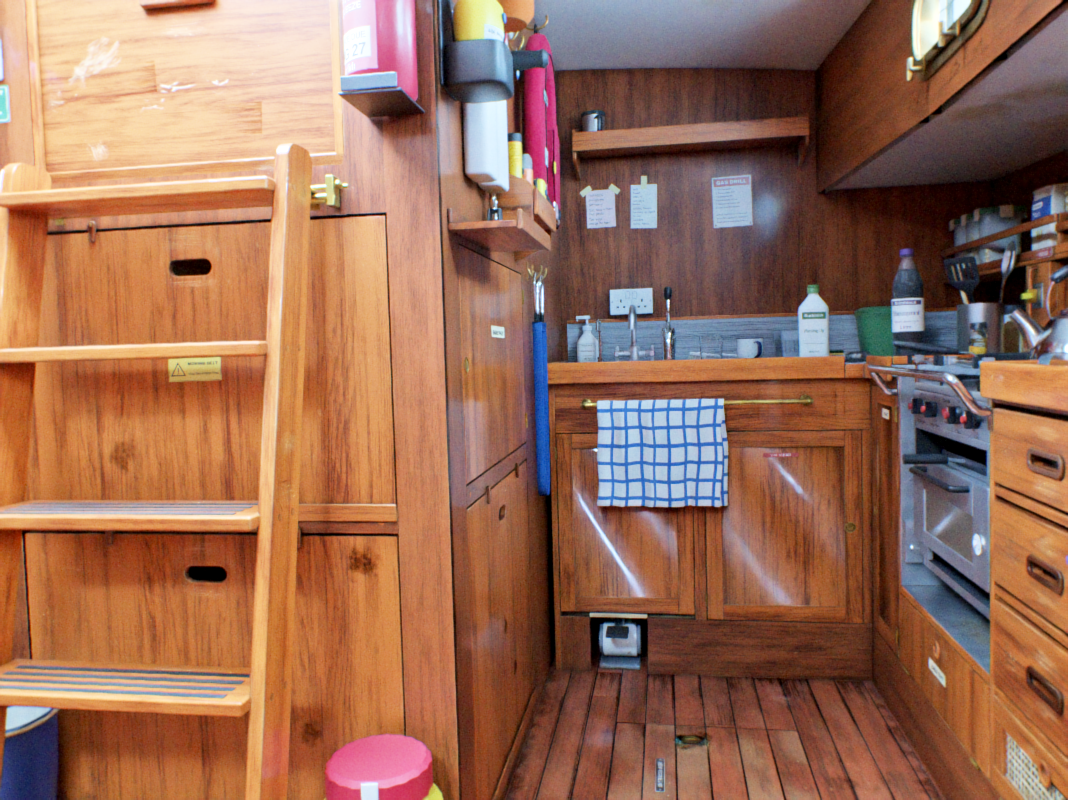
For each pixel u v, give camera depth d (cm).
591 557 242.5
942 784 172.9
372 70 122.4
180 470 144.5
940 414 175.1
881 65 211.1
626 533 240.4
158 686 118.2
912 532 196.9
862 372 224.7
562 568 243.6
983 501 151.8
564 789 179.4
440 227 134.9
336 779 123.9
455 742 139.1
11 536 130.9
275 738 117.1
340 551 140.6
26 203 129.0
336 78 135.9
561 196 290.2
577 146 272.3
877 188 273.1
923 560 198.6
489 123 150.6
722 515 235.6
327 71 137.3
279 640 118.9
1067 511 116.3
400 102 127.3
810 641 233.3
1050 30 136.1
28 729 138.5
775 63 270.9
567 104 288.0
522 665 201.7
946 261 210.6
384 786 121.7
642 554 240.0
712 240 282.7
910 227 272.1
